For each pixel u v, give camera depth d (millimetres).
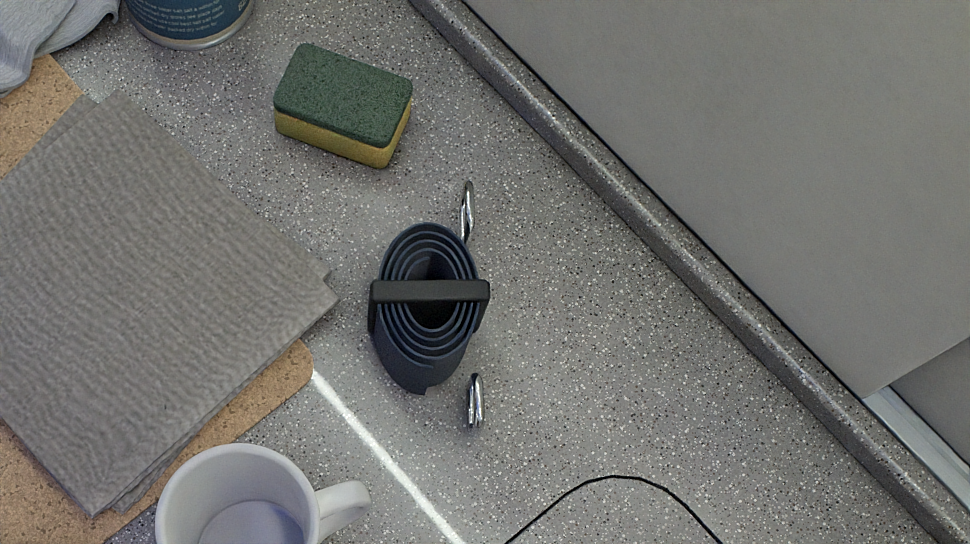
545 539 583
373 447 596
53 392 589
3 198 619
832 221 500
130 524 586
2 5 636
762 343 591
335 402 602
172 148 626
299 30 660
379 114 609
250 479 508
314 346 610
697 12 482
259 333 595
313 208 631
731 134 518
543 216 629
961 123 406
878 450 571
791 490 588
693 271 600
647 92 550
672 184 585
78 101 644
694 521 585
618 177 610
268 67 654
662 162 579
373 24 661
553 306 615
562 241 625
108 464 578
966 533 559
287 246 609
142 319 599
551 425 598
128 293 603
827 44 434
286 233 627
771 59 464
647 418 598
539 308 615
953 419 551
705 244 603
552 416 599
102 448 581
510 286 618
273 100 613
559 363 607
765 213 536
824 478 589
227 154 640
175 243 611
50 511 586
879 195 465
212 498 520
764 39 460
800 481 589
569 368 606
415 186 634
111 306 601
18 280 605
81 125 631
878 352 535
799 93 464
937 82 403
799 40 444
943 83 401
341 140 620
